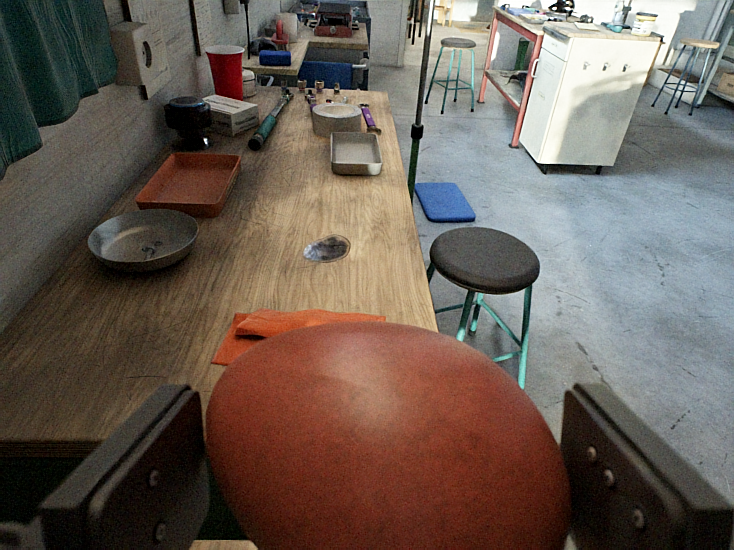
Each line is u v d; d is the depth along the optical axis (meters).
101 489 0.068
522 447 0.082
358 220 0.783
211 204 0.741
